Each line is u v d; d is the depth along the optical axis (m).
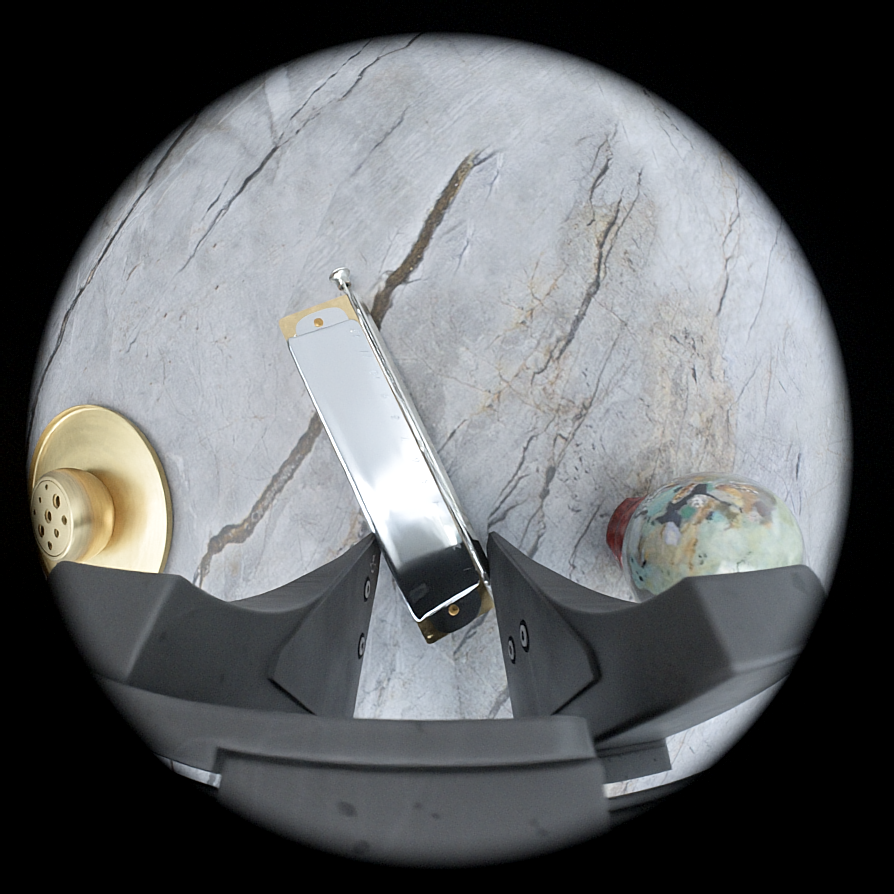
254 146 0.163
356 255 0.160
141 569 0.154
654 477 0.155
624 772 0.058
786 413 0.155
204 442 0.157
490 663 0.153
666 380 0.156
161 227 0.162
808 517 0.153
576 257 0.159
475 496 0.155
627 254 0.159
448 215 0.160
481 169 0.161
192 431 0.158
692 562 0.095
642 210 0.159
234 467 0.157
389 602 0.154
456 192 0.161
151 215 0.162
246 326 0.159
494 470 0.156
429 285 0.159
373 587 0.132
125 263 0.161
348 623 0.099
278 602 0.069
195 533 0.156
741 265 0.158
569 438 0.156
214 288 0.160
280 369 0.158
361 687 0.153
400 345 0.158
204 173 0.163
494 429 0.156
